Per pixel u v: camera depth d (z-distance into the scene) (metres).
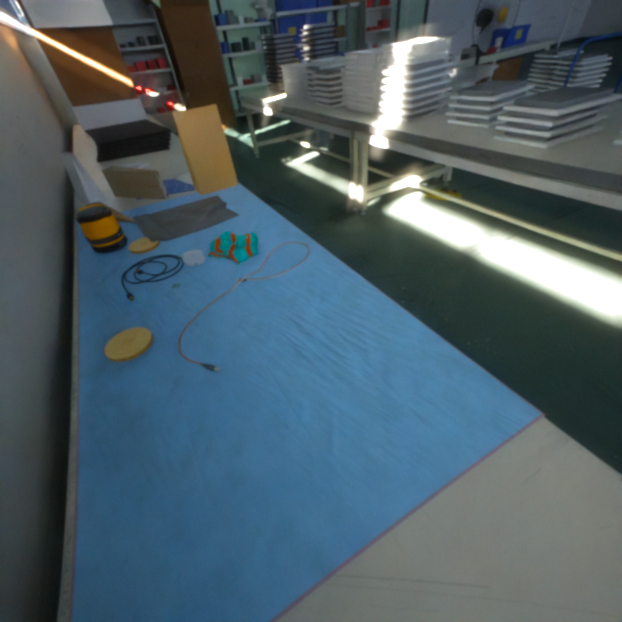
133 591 0.417
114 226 1.103
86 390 0.669
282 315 0.790
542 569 0.398
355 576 0.406
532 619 0.370
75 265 1.080
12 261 0.808
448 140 1.763
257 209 1.298
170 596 0.409
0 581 0.424
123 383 0.673
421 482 0.477
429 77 2.046
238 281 0.908
